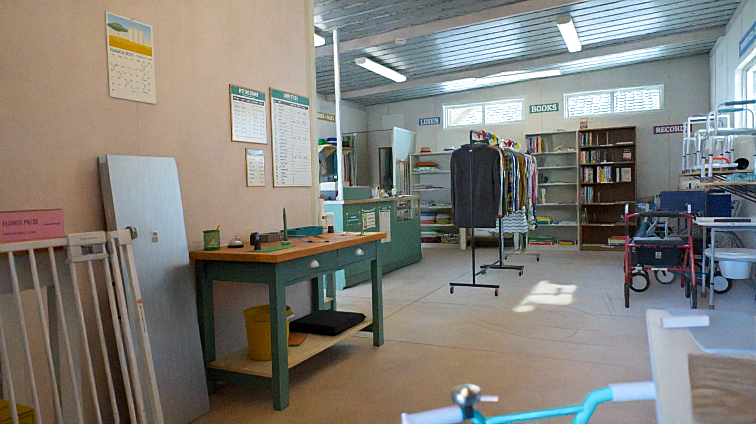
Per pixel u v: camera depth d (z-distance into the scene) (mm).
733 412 626
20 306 1438
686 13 5501
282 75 3318
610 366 2900
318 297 3569
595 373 2800
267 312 2842
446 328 3780
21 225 1574
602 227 8067
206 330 2624
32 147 1926
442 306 4484
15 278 1441
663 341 915
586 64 7522
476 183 4999
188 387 2343
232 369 2551
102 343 1630
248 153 3005
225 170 2844
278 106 3265
